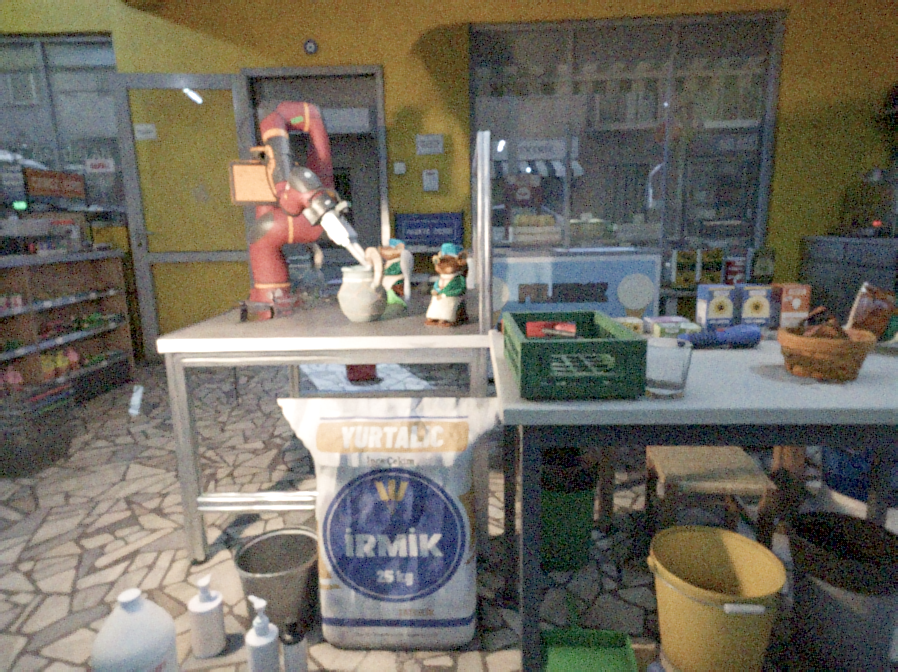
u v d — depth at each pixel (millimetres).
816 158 4174
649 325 1417
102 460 2604
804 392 930
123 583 1707
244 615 1552
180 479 1726
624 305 3512
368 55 4148
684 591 1266
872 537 1398
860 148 4152
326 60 4165
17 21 4195
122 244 4471
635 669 1310
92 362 3523
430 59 4138
